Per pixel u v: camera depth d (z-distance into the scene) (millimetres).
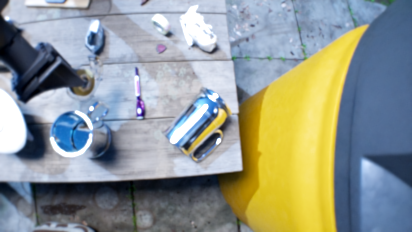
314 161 498
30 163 531
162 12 665
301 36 1658
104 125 572
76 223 1194
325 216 449
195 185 1351
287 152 589
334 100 485
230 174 1090
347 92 428
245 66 1532
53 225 1060
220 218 1339
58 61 359
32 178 525
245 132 971
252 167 817
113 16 636
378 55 361
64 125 479
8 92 548
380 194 316
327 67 570
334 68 547
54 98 571
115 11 639
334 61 563
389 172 316
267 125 764
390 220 303
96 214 1225
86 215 1213
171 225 1287
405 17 324
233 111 646
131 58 624
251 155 840
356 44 518
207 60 665
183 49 653
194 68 649
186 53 653
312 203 488
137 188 1293
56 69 376
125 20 640
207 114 534
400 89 287
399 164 284
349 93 420
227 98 650
